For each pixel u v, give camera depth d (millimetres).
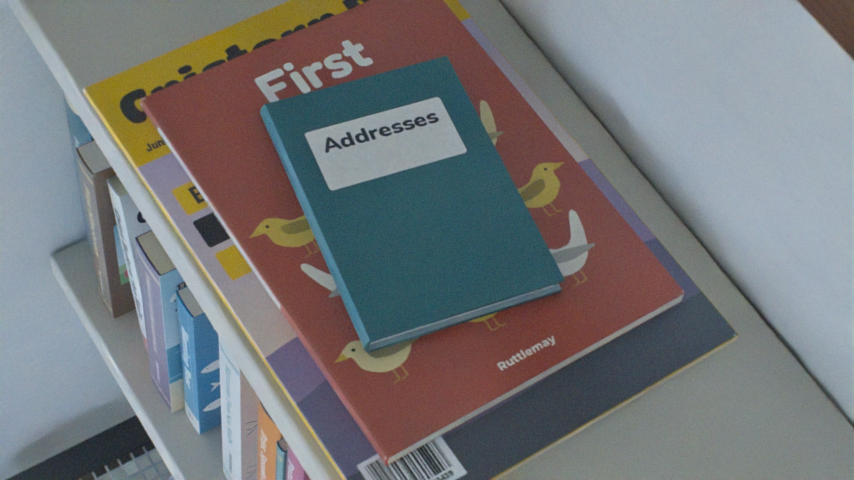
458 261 760
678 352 767
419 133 799
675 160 801
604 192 815
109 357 1104
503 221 775
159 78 829
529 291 756
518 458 728
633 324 768
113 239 1037
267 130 807
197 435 1076
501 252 765
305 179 778
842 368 751
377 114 803
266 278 759
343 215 768
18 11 867
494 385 739
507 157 811
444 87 817
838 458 749
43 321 1214
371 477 717
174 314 976
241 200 782
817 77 673
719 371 769
